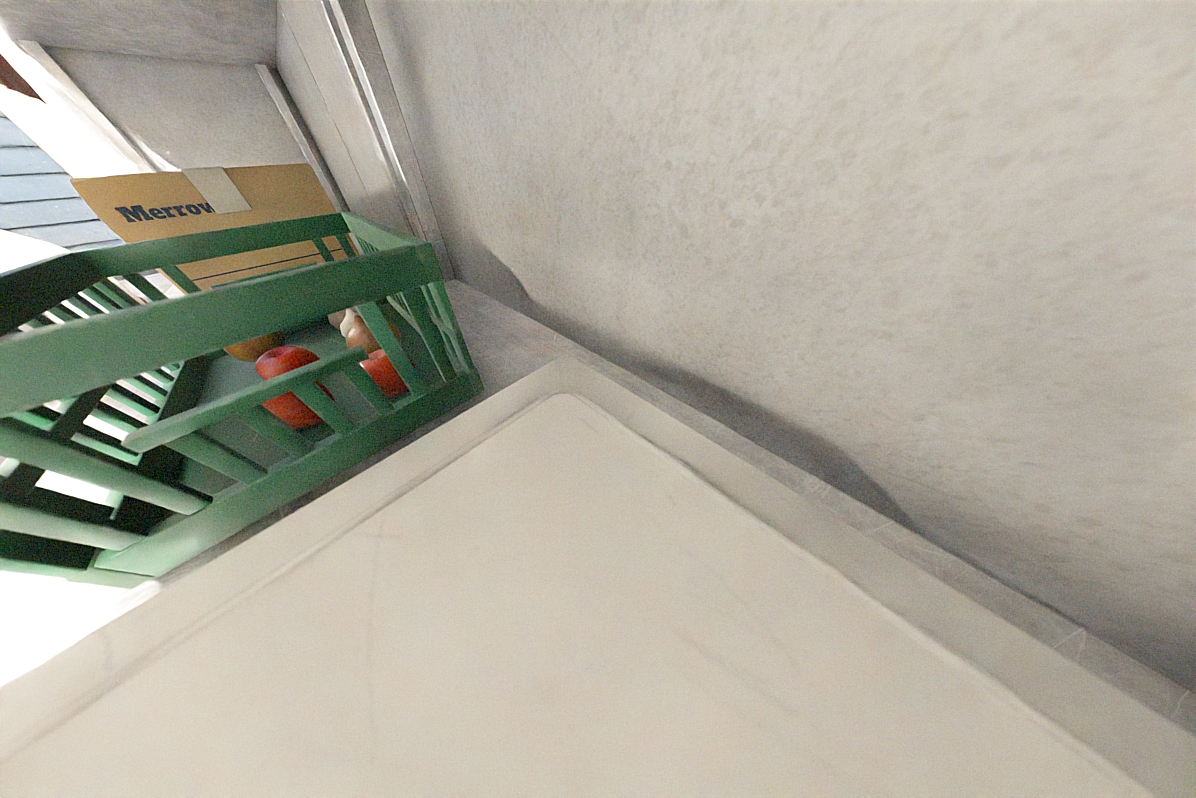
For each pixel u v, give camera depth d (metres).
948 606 0.095
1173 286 0.097
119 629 0.094
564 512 0.128
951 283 0.140
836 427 0.224
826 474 0.251
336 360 0.185
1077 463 0.137
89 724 0.076
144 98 0.877
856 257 0.163
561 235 0.350
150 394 0.252
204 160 1.028
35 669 0.085
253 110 1.051
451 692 0.083
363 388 0.210
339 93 0.663
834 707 0.078
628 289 0.317
